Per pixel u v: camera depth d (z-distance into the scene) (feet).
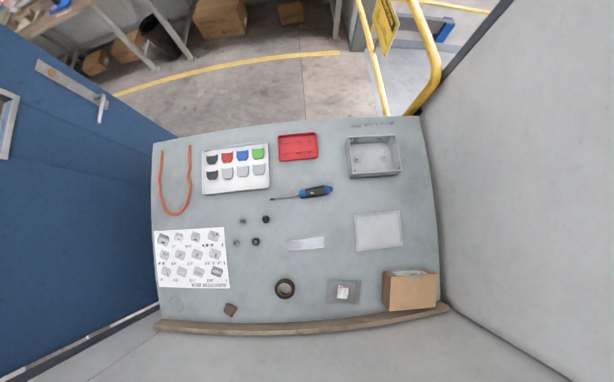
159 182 2.357
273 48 5.638
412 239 2.316
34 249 1.253
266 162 2.392
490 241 1.539
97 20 4.695
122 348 1.548
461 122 1.783
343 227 2.331
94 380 1.053
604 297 0.634
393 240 2.300
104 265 2.051
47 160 1.429
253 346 1.837
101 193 2.130
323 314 2.236
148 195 3.073
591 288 0.703
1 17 2.925
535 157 1.054
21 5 2.736
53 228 1.464
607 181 0.636
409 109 2.532
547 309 0.954
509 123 1.228
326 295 2.258
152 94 5.525
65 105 1.589
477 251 1.710
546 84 0.879
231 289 2.262
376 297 2.253
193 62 5.621
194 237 2.316
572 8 0.613
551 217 0.967
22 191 1.189
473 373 1.074
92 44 5.250
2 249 0.995
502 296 1.368
